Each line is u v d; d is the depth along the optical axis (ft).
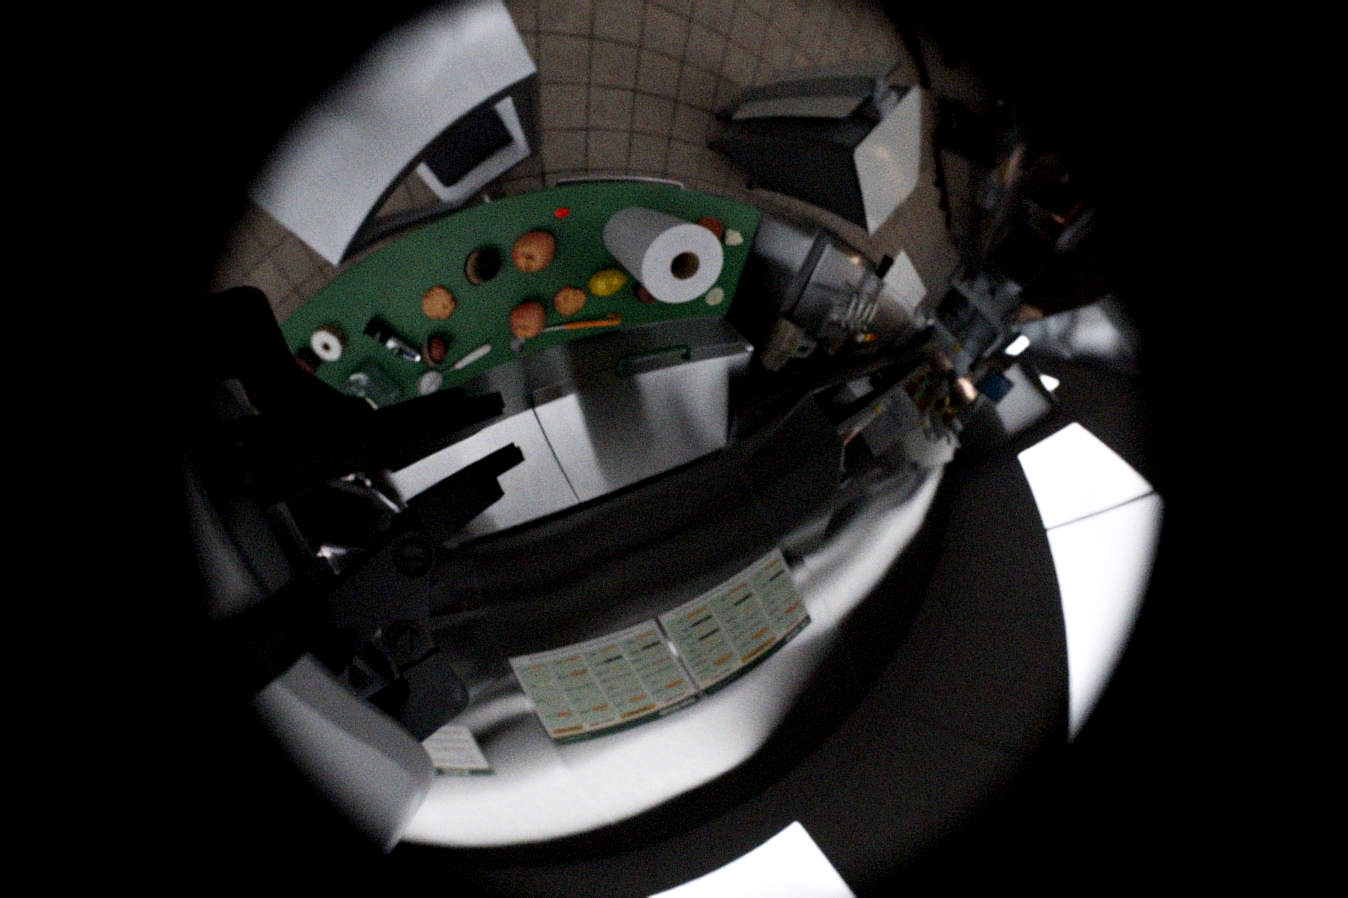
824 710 1.331
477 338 1.167
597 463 2.065
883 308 3.024
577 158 1.486
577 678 1.500
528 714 1.090
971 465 3.534
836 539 2.707
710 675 1.708
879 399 1.987
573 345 1.716
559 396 1.459
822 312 2.309
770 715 1.386
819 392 1.817
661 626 1.994
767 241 2.203
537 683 1.349
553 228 0.854
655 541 2.466
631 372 1.641
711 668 1.757
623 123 1.179
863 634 1.932
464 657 1.081
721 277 1.712
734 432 2.767
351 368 0.529
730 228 1.265
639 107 0.989
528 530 2.257
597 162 1.654
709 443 2.715
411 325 0.734
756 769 0.892
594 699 1.392
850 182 0.987
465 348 1.158
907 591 2.261
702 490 2.836
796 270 2.095
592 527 2.428
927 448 2.120
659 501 2.697
